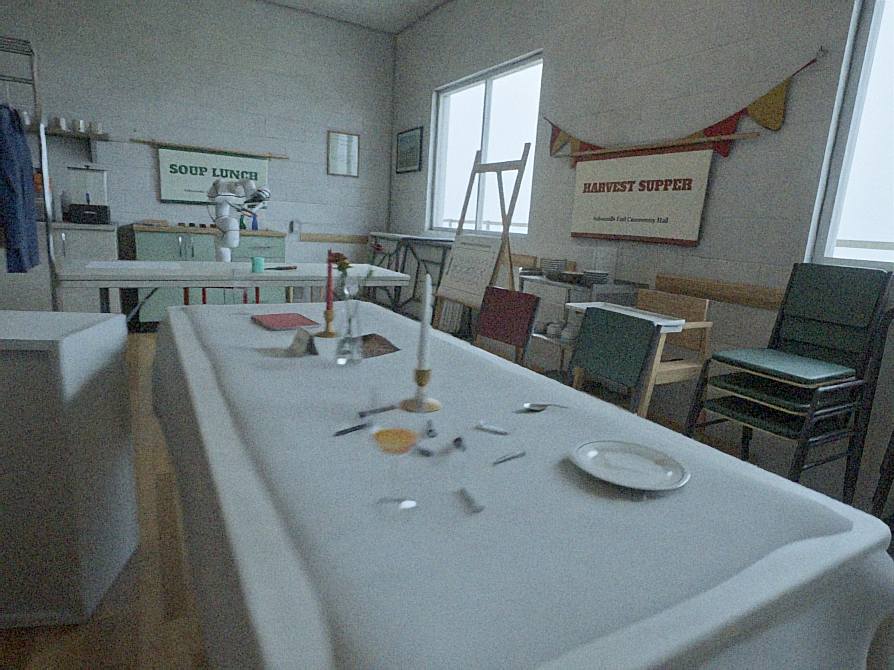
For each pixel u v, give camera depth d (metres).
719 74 2.524
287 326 1.564
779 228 2.320
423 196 5.195
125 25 4.409
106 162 4.534
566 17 3.386
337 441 0.813
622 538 0.597
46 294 3.947
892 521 1.865
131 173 4.640
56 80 4.260
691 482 0.746
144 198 4.726
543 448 0.840
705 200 2.617
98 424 1.419
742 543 0.598
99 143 4.483
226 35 4.787
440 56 4.783
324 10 5.024
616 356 1.789
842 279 2.064
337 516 0.601
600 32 3.148
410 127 5.368
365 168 5.681
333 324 1.692
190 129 4.796
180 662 1.276
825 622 0.591
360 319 1.795
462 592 0.489
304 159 5.346
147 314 4.421
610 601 0.490
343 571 0.510
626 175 2.988
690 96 2.660
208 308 1.776
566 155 3.377
